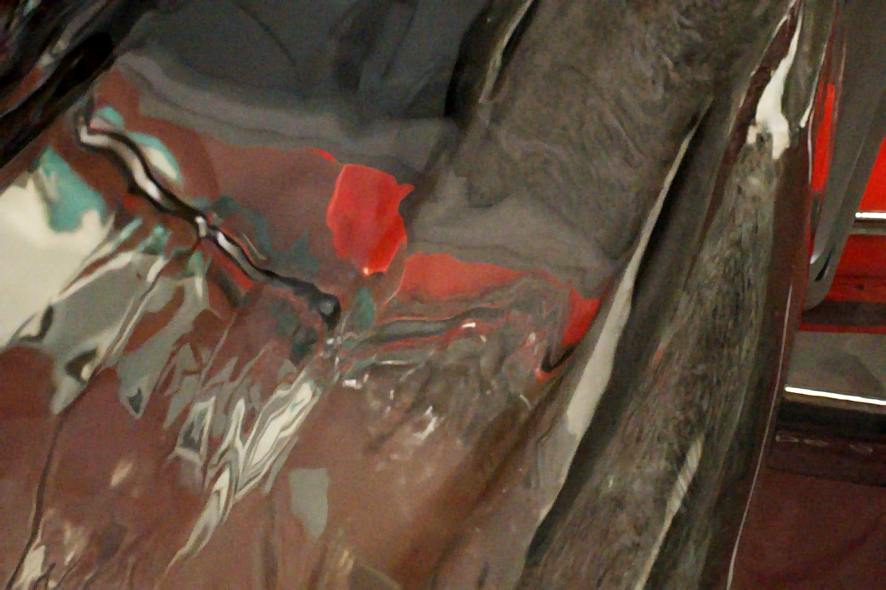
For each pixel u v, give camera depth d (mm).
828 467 828
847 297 584
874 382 748
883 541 856
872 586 853
